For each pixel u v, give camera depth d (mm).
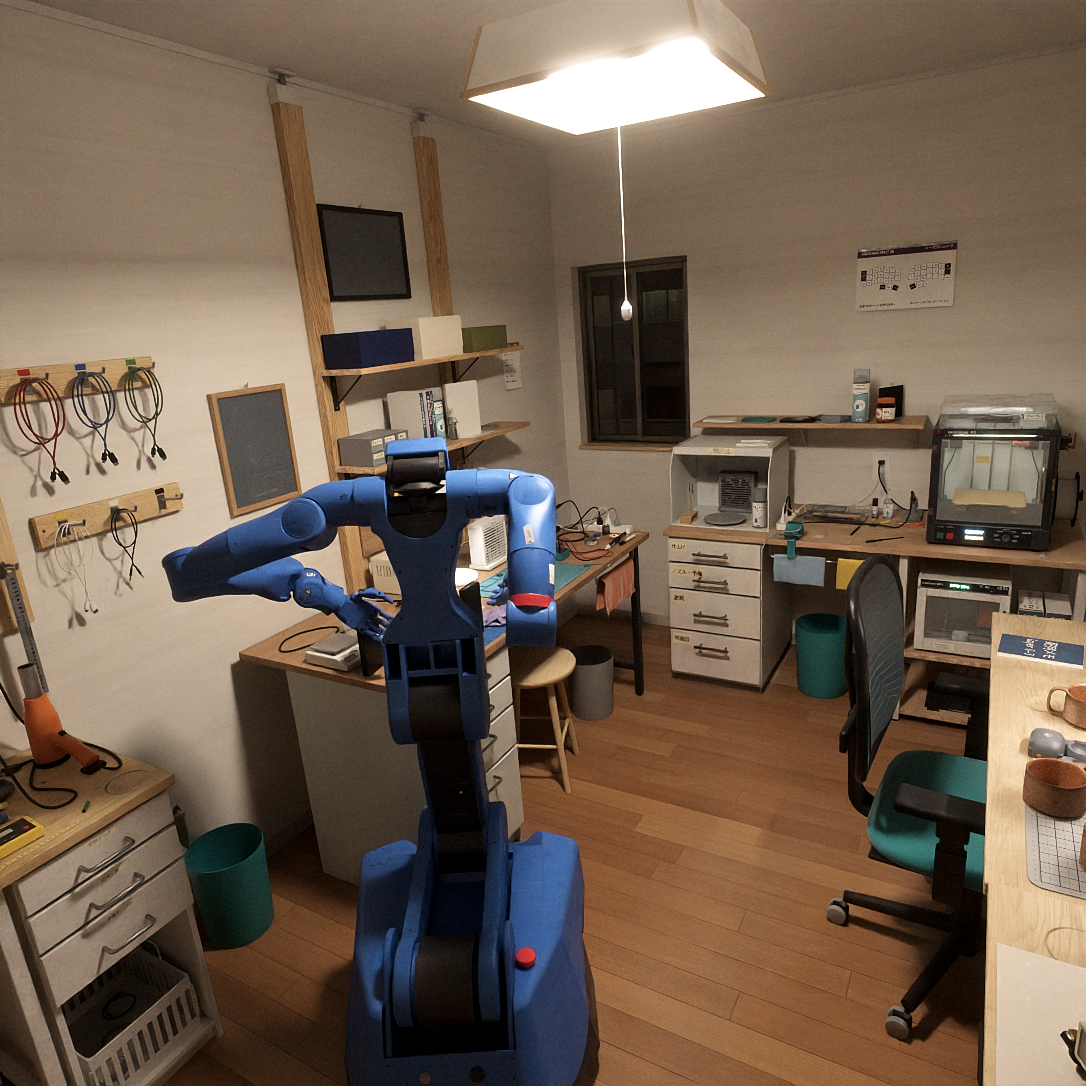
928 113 2879
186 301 2100
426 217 2904
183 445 2126
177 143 2042
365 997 1519
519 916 1680
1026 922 1117
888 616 1919
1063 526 2903
